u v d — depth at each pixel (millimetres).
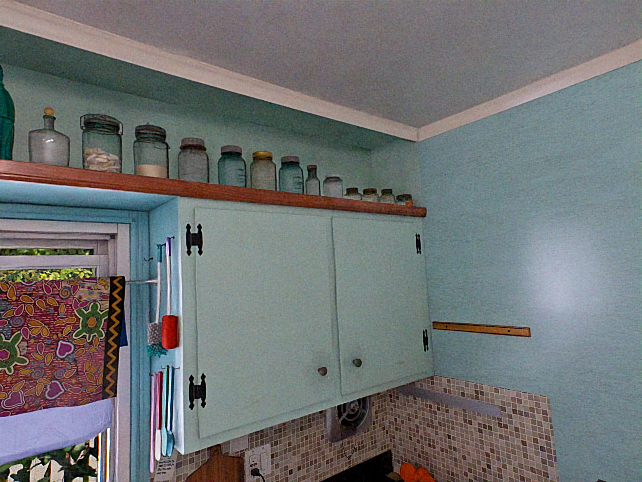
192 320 1208
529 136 1581
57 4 1006
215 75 1319
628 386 1337
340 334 1548
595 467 1408
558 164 1500
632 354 1329
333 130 1915
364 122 1749
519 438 1593
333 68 1352
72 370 1161
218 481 1506
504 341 1645
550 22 1179
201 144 1336
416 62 1345
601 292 1393
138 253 1416
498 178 1672
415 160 1998
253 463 1607
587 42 1298
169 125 1542
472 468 1744
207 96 1508
